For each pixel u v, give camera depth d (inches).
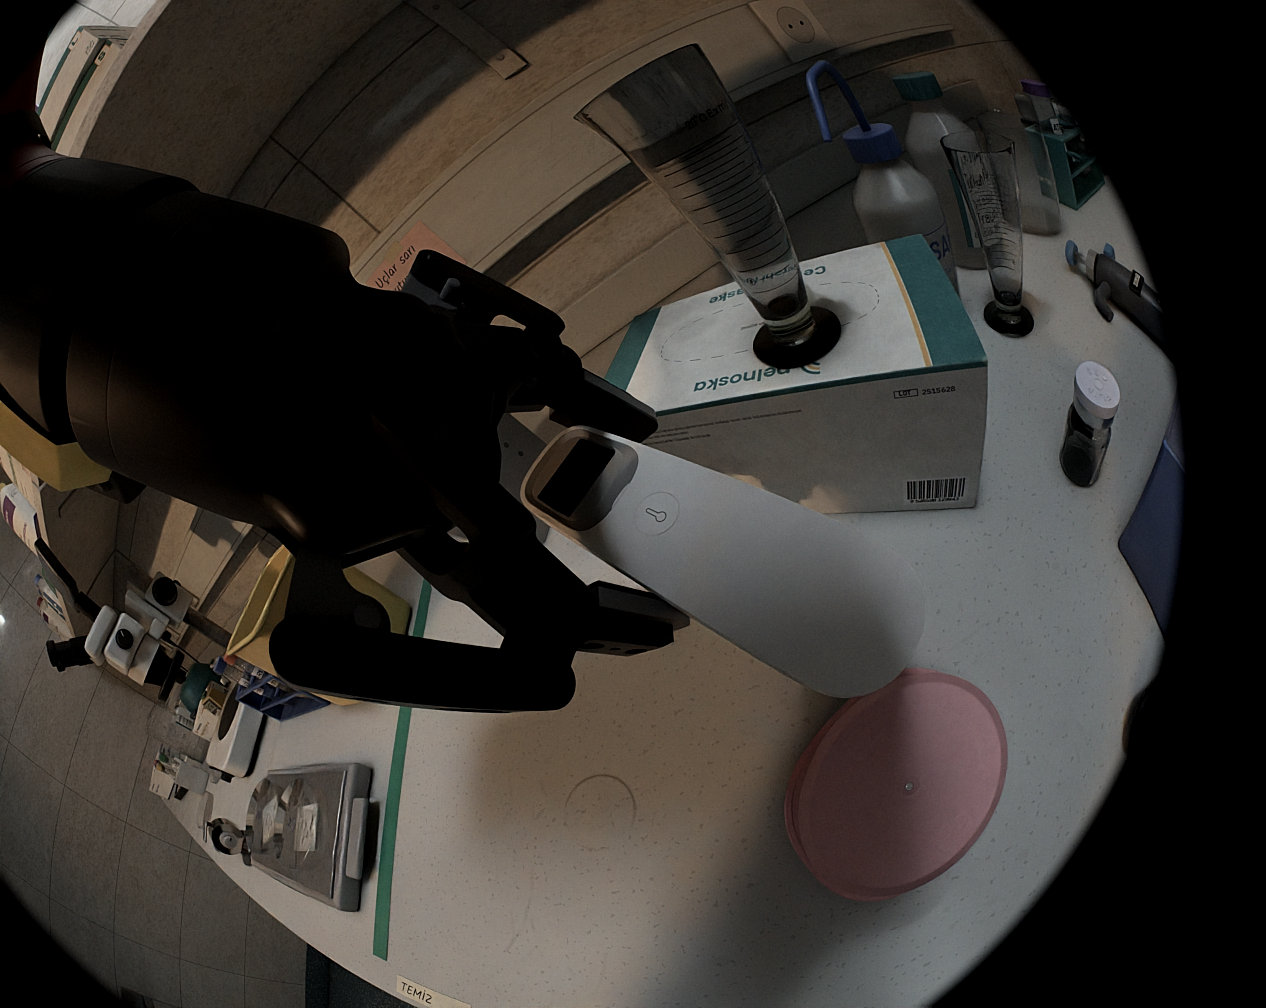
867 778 2.48
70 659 11.57
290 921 7.39
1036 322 3.67
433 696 2.56
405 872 7.30
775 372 5.46
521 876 5.87
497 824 7.14
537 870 5.82
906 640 2.18
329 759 12.73
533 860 6.04
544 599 3.43
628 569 4.31
